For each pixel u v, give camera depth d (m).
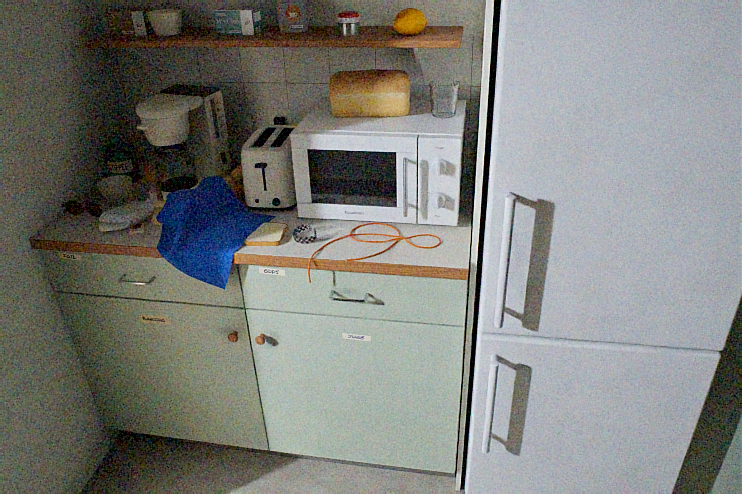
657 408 1.524
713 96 1.126
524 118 1.213
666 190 1.234
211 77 1.979
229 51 1.923
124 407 2.027
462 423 1.806
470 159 1.963
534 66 1.159
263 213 1.785
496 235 1.357
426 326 1.624
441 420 1.791
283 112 1.987
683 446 1.573
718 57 1.090
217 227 1.685
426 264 1.506
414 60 1.835
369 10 1.790
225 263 1.598
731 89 1.113
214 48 1.927
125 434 2.212
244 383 1.860
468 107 1.878
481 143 1.359
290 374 1.805
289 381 1.821
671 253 1.303
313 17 1.830
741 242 1.261
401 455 1.899
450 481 1.995
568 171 1.252
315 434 1.920
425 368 1.699
